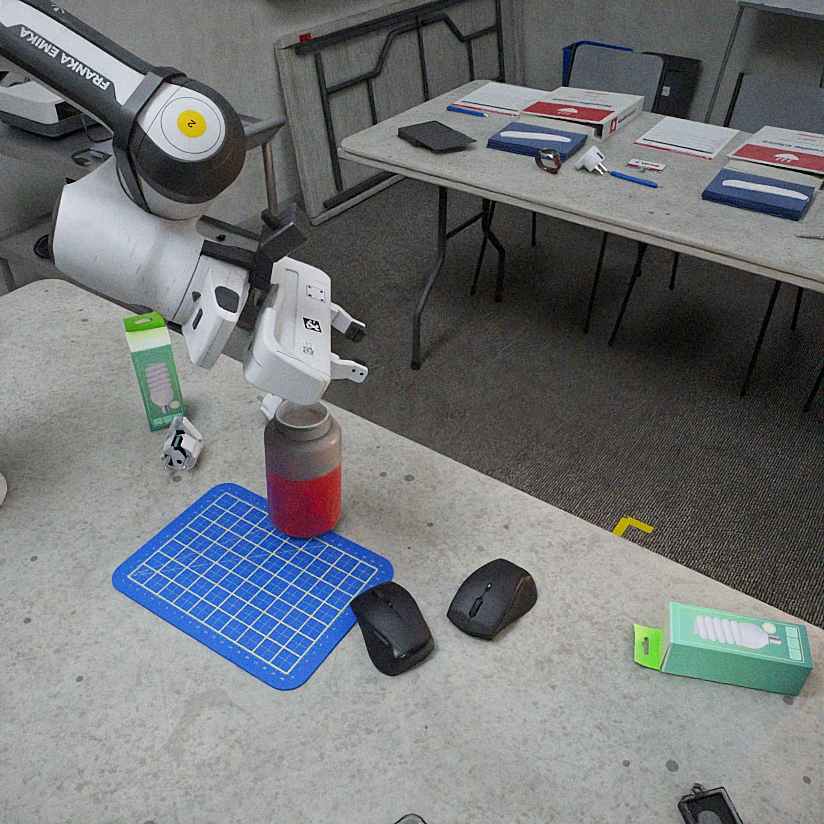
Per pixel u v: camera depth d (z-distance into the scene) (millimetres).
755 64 3942
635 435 2364
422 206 3634
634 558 1022
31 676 887
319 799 780
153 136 652
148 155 655
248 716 850
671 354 2696
